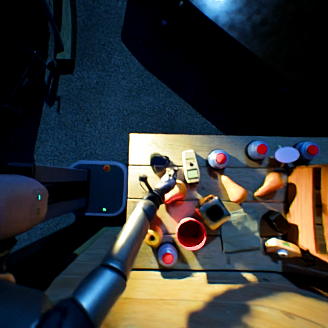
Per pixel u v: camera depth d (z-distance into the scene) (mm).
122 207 1317
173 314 511
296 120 1602
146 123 1616
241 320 509
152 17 1698
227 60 1485
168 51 1668
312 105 1595
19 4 1711
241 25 1210
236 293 611
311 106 1604
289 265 743
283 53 1190
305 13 1205
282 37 1198
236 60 1484
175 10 1526
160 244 749
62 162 1597
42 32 1696
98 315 309
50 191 885
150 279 692
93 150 1602
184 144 788
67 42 1591
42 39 1691
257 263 744
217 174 776
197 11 1243
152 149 788
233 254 749
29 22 1702
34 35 1694
